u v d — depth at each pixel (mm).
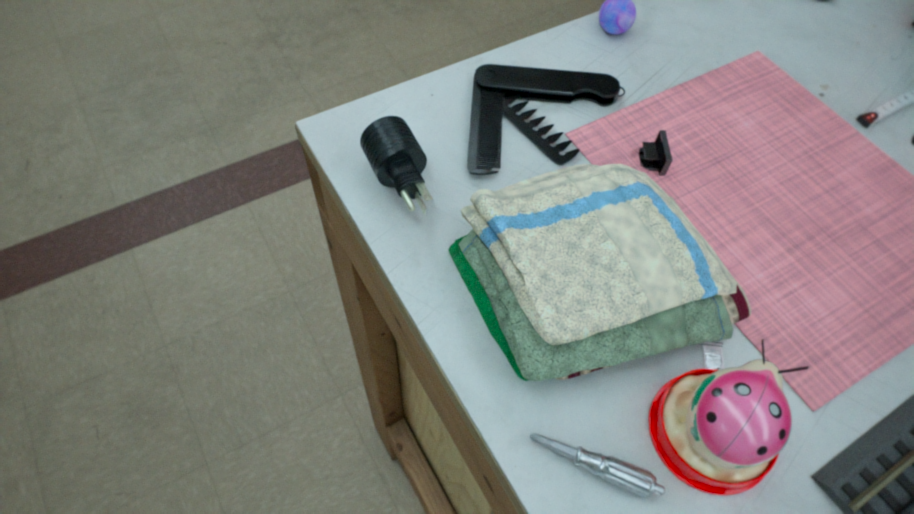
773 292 455
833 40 617
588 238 411
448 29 2024
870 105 568
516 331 391
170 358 1383
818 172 519
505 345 422
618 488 380
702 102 562
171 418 1310
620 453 391
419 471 1022
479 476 462
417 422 961
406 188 468
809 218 493
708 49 606
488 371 419
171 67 1897
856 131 546
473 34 2013
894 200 505
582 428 399
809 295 454
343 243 588
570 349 387
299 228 1582
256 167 1689
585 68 587
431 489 1007
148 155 1704
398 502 1229
